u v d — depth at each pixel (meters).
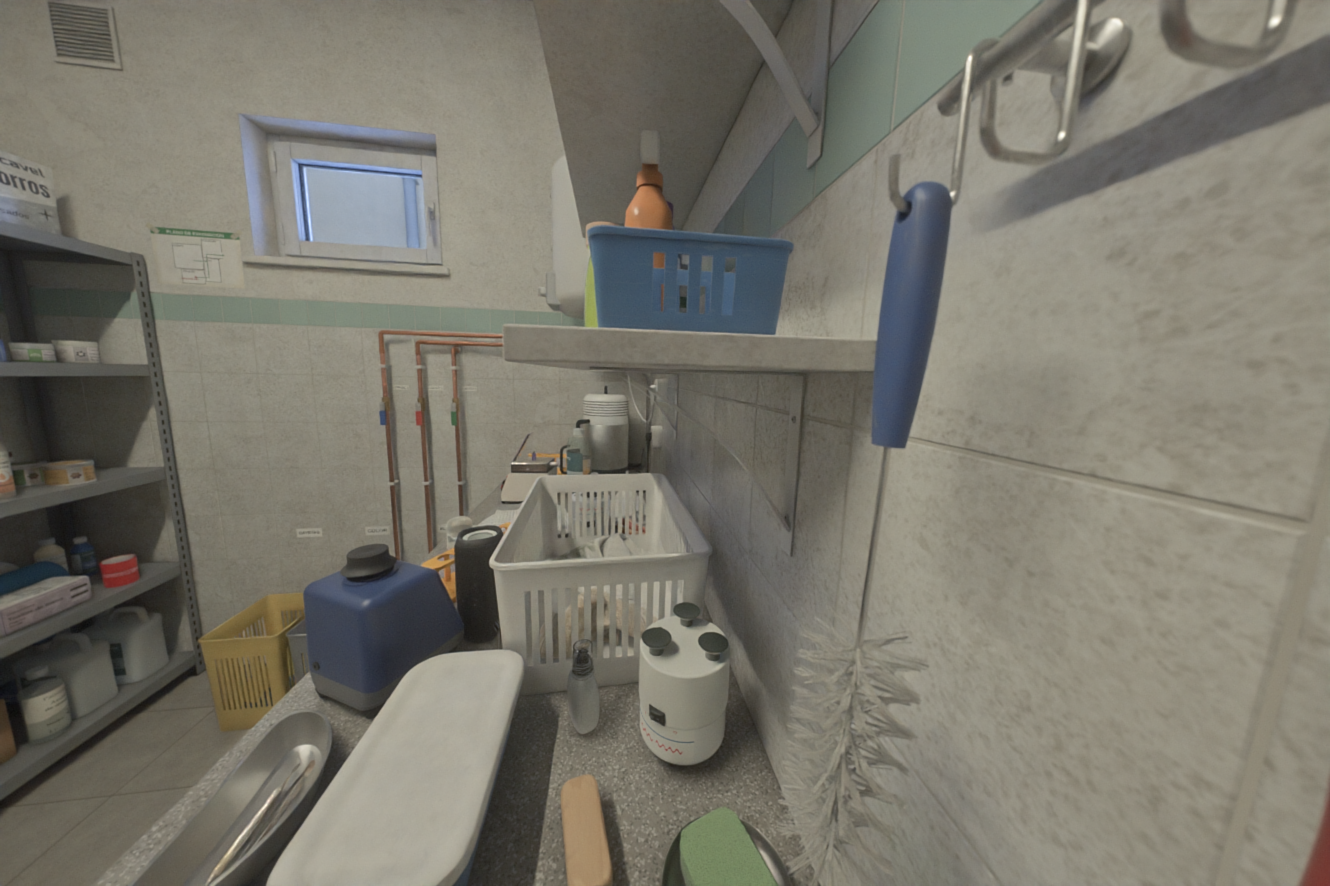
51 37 1.359
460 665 0.476
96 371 1.351
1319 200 0.103
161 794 1.220
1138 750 0.137
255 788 0.402
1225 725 0.118
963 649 0.206
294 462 1.668
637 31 0.439
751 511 0.516
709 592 0.733
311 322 1.604
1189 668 0.125
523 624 0.510
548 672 0.529
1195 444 0.124
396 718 0.401
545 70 1.596
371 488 1.728
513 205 1.650
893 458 0.257
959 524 0.208
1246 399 0.115
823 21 0.339
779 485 0.431
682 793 0.413
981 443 0.196
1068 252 0.159
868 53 0.285
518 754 0.450
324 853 0.289
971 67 0.154
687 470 0.949
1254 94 0.113
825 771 0.203
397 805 0.322
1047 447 0.167
